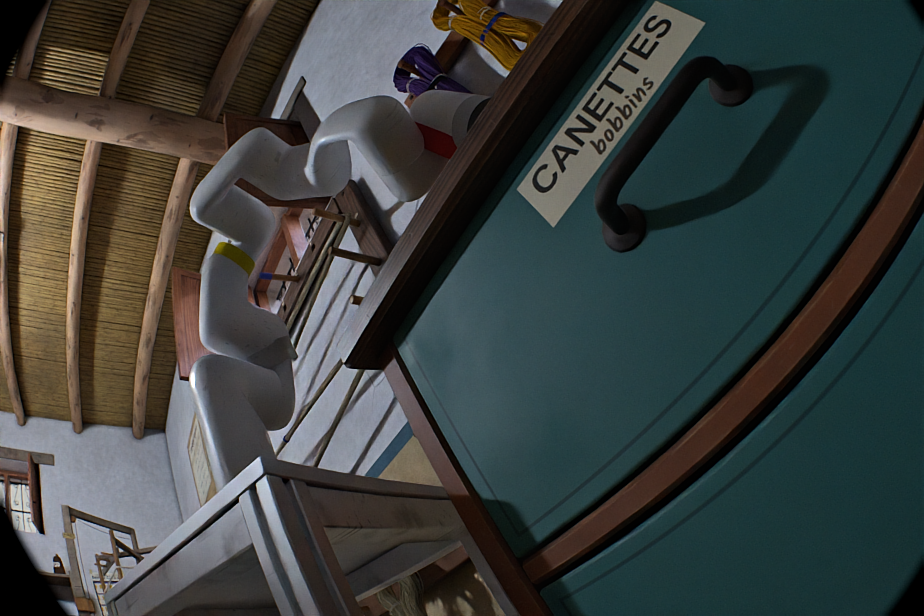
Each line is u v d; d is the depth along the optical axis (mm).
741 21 190
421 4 1227
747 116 190
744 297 187
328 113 1520
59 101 1219
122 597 320
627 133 238
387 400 1070
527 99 270
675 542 189
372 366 375
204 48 1763
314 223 2267
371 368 376
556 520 237
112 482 2587
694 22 211
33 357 2125
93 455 2612
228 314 638
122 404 2884
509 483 263
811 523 145
